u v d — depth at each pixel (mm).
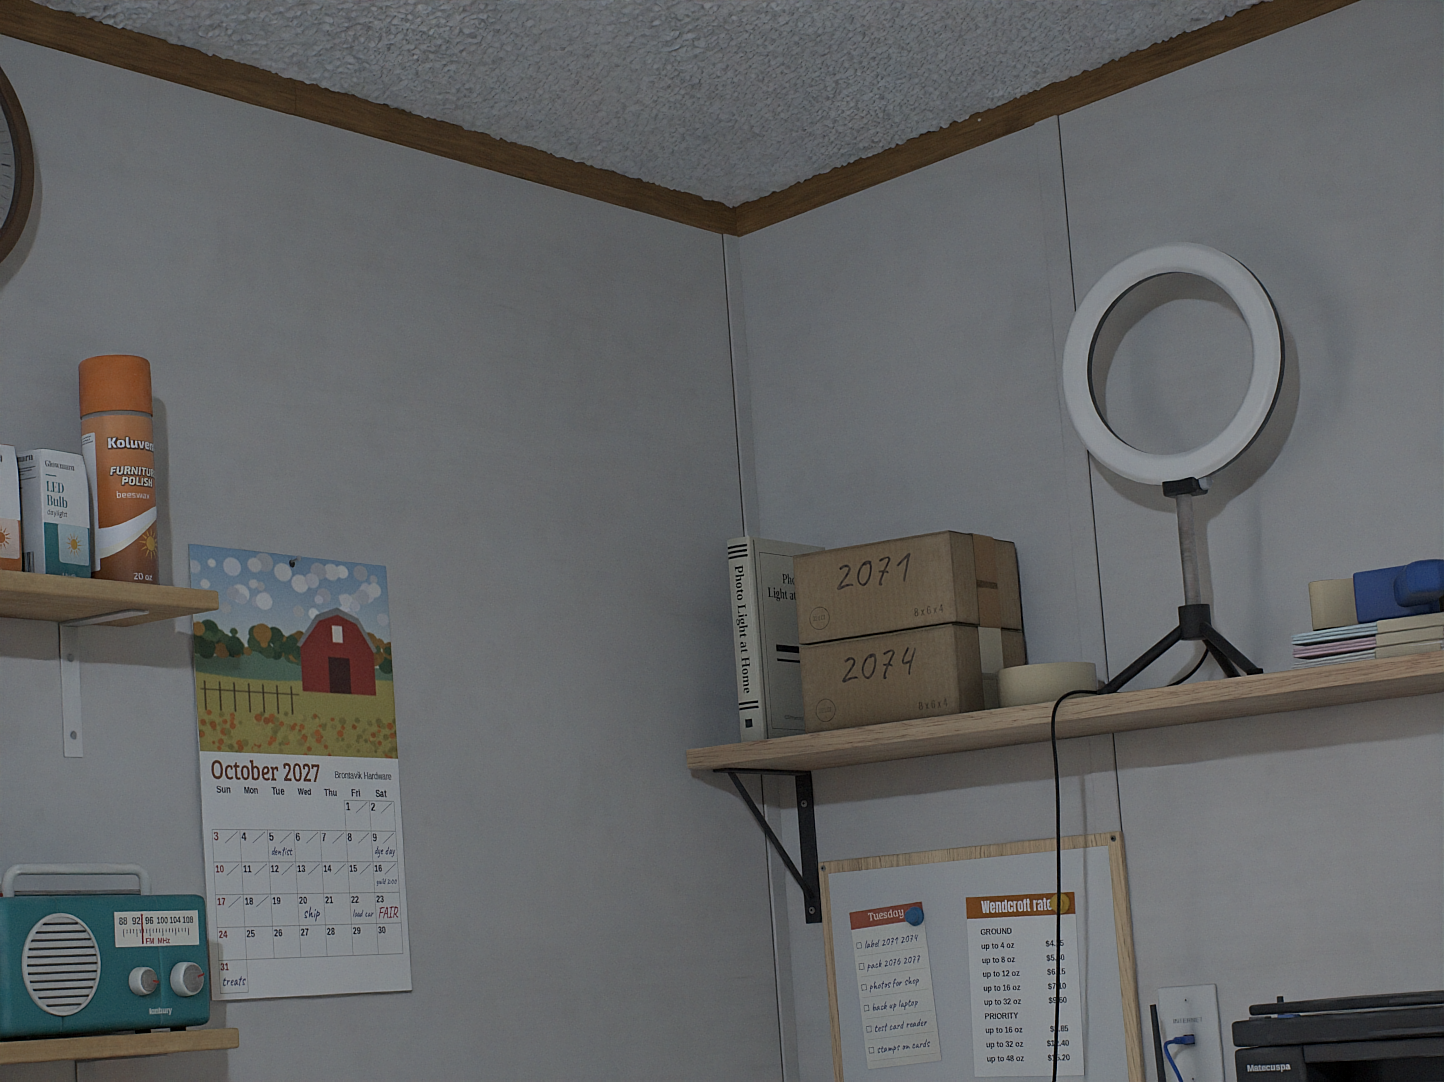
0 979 2576
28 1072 2705
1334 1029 2910
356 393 3186
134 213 2962
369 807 3103
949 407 3601
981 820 3532
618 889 3423
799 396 3726
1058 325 3520
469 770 3246
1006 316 3567
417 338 3278
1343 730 3285
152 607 2757
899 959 3564
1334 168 3343
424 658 3213
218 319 3035
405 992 3116
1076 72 3521
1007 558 3483
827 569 3460
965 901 3520
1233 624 3369
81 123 2922
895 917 3572
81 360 2878
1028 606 3519
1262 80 3401
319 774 3051
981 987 3498
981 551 3433
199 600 2783
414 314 3279
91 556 2781
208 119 3064
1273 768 3328
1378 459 3286
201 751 2925
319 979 3008
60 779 2784
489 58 3196
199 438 2990
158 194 2992
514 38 3154
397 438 3228
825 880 3633
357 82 3198
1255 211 3393
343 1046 3032
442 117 3347
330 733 3073
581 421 3491
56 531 2701
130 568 2772
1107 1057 3400
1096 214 3509
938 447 3606
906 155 3654
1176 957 3376
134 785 2856
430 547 3246
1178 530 3285
